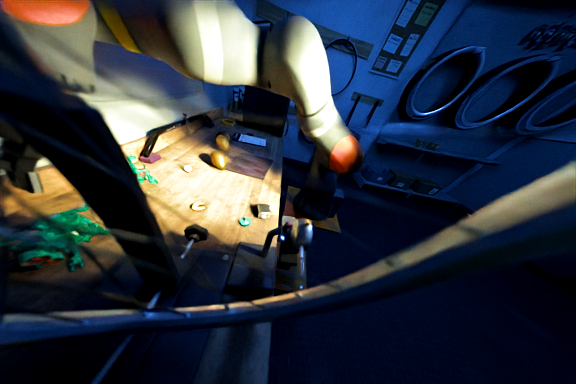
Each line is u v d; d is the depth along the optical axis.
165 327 0.229
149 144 0.651
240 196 0.635
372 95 2.461
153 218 0.200
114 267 0.360
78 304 0.313
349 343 1.102
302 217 0.850
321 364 0.991
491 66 2.314
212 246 0.441
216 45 0.294
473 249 0.107
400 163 3.126
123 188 0.160
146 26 0.295
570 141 2.621
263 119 0.080
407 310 1.387
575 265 2.065
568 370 1.445
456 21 2.069
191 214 0.508
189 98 0.943
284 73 0.369
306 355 1.000
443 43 2.152
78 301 0.316
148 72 0.648
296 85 0.382
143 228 0.200
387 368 1.073
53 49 0.246
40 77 0.085
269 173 0.838
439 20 2.072
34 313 0.160
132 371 0.248
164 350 0.271
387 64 2.242
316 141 0.588
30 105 0.120
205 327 0.231
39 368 0.254
